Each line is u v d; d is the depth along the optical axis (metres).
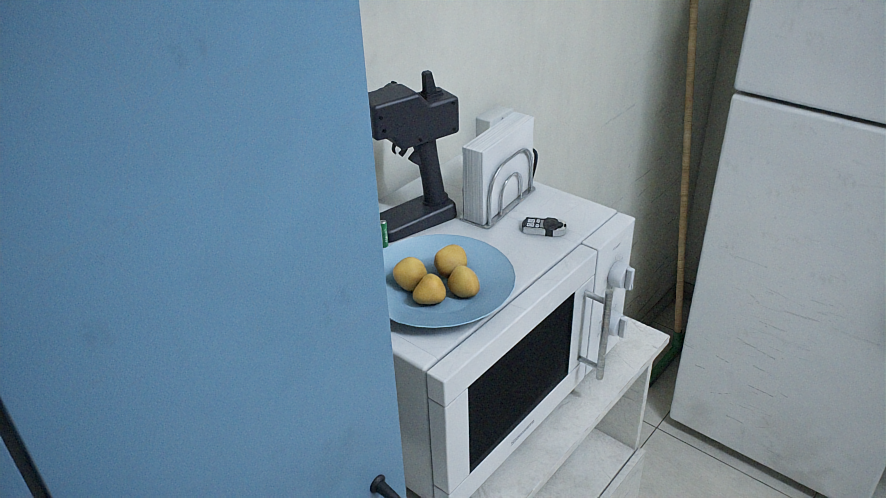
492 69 1.393
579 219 1.142
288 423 0.620
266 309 0.553
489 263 1.031
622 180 2.039
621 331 1.192
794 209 1.680
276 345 0.575
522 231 1.120
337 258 0.595
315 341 0.610
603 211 1.159
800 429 1.939
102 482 0.492
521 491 1.053
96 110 0.401
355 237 0.603
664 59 1.975
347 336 0.640
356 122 0.558
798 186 1.650
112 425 0.482
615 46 1.737
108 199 0.425
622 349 1.291
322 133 0.535
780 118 1.608
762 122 1.638
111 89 0.404
